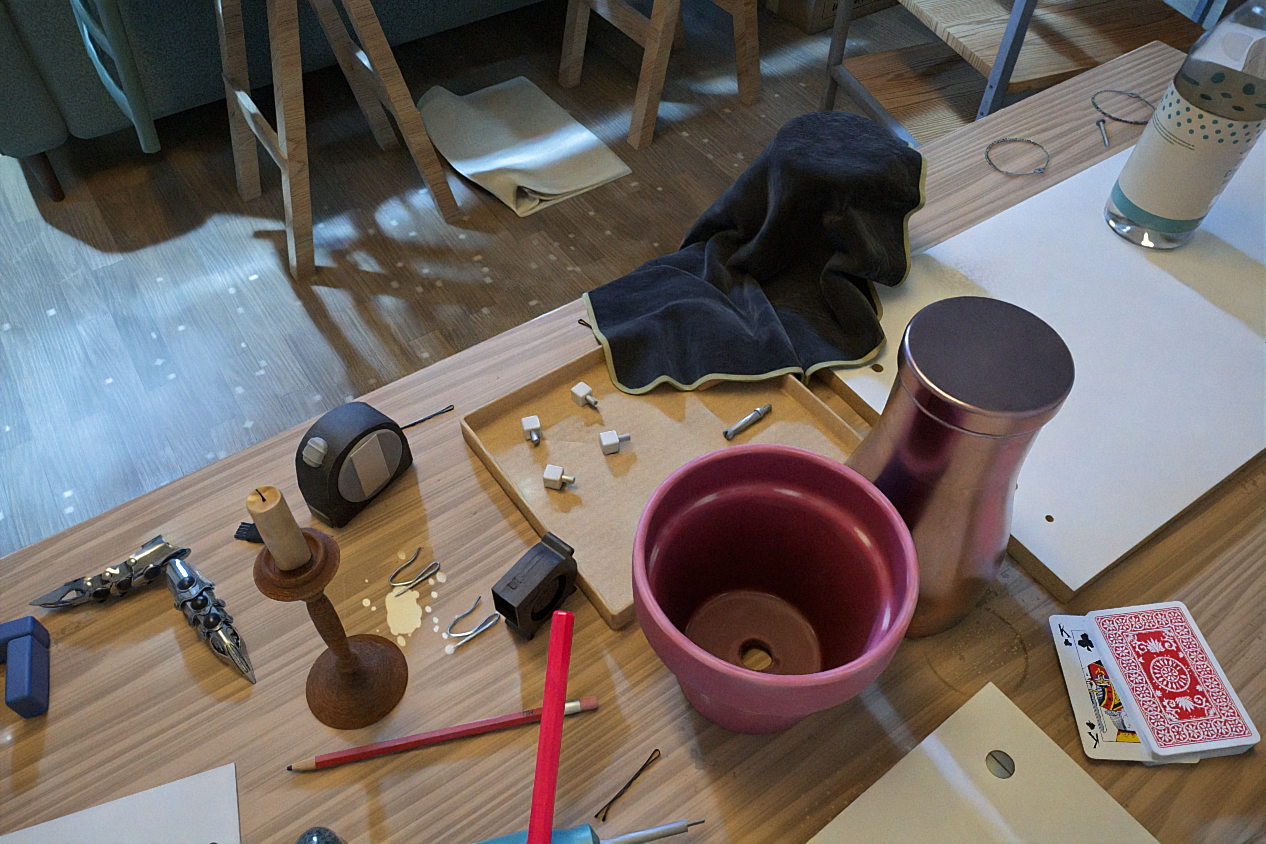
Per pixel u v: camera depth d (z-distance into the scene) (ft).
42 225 6.586
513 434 2.183
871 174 2.247
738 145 7.249
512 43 8.233
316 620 1.571
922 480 1.565
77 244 6.455
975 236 2.583
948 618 1.797
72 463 5.239
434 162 6.201
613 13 6.956
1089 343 2.318
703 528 1.738
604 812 1.649
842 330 2.327
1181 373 2.254
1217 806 1.660
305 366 5.724
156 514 2.050
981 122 3.049
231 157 7.119
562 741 1.730
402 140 7.273
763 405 2.244
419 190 6.864
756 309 2.384
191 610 1.825
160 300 6.097
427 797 1.664
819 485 1.681
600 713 1.765
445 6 7.287
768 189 2.373
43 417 5.454
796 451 1.643
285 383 5.633
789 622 1.845
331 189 6.867
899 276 2.346
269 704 1.773
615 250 6.438
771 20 8.518
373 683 1.760
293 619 1.888
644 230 6.579
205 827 1.623
